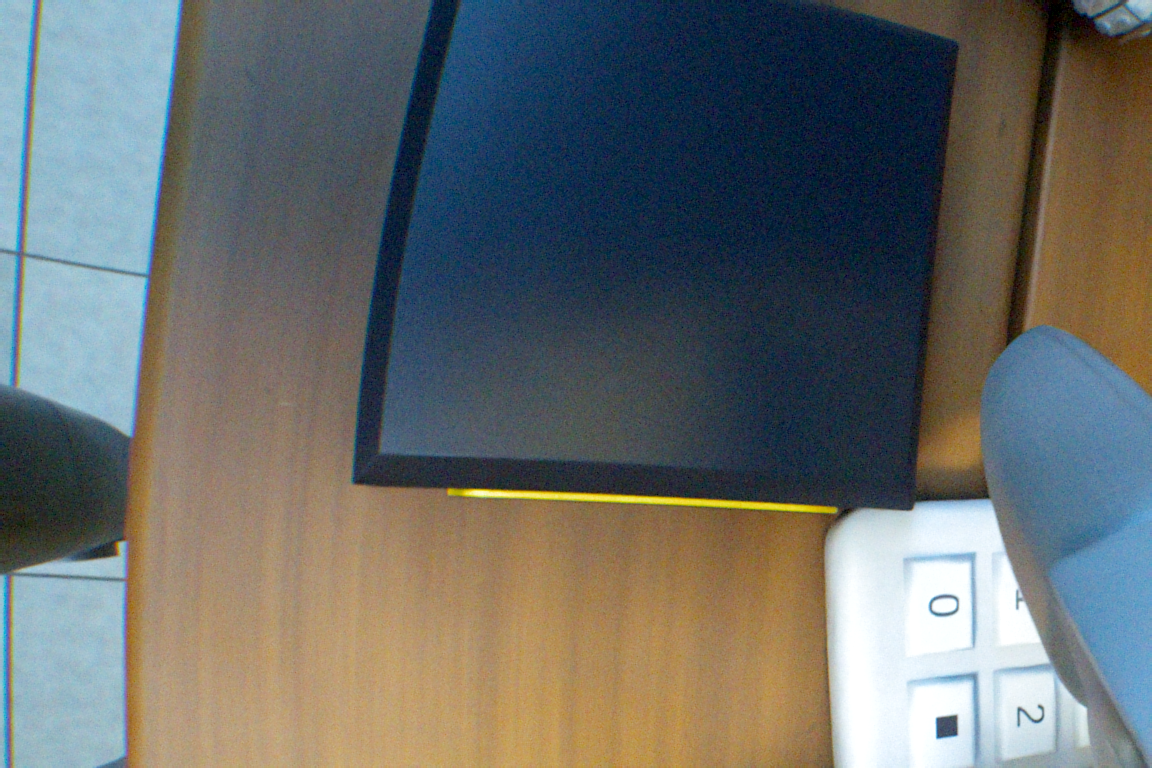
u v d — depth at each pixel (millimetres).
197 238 104
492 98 97
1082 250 196
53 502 302
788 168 122
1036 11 182
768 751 171
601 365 112
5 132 594
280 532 118
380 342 96
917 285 135
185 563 109
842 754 172
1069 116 190
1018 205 188
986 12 175
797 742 174
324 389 120
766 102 119
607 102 106
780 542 168
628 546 153
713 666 163
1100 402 76
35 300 617
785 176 122
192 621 111
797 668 172
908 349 136
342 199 116
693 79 112
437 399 101
